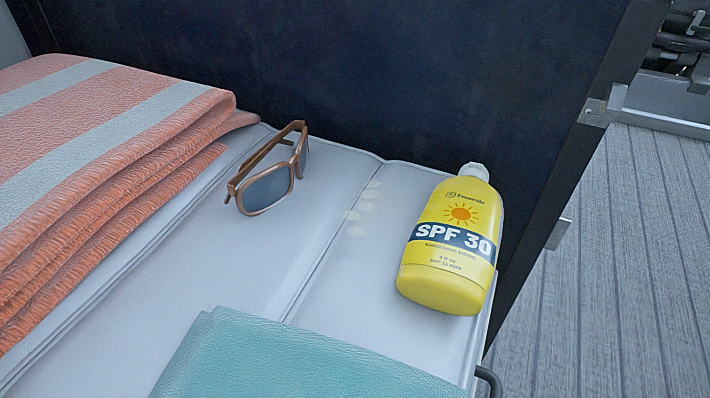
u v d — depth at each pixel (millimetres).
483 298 309
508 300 618
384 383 266
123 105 411
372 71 468
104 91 430
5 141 350
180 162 406
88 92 425
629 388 733
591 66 379
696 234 1021
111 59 623
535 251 539
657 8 331
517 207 509
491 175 494
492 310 646
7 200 301
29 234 280
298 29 470
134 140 364
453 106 457
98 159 337
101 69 469
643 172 1198
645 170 1206
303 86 518
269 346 281
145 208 380
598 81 382
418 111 478
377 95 485
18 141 351
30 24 634
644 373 755
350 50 462
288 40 484
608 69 372
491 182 501
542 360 767
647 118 1355
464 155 491
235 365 272
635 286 898
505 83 419
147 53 586
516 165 473
